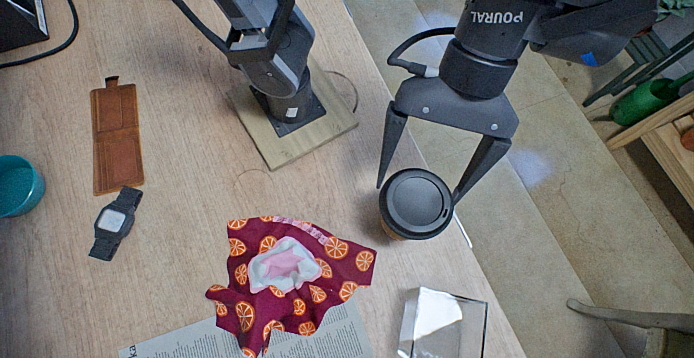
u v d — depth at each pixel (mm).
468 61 306
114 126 559
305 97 501
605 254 1366
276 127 549
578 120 1548
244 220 494
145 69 599
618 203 1431
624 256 1364
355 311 482
